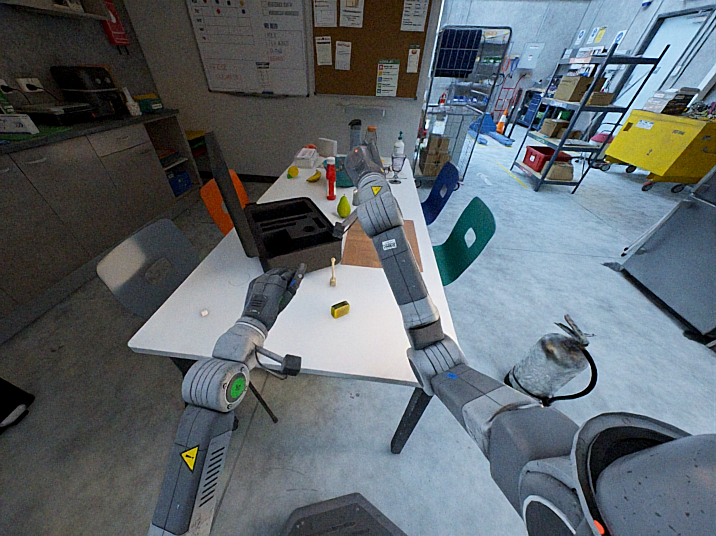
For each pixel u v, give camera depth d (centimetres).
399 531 72.7
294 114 282.5
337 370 58.9
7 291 138.3
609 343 154.5
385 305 75.2
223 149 316.4
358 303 75.5
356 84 257.6
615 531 13.1
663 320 170.4
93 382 126.7
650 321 169.3
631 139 374.5
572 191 338.7
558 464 18.8
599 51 551.1
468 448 109.6
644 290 193.4
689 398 130.0
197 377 34.2
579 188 357.7
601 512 14.0
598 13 568.6
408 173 167.9
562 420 24.3
